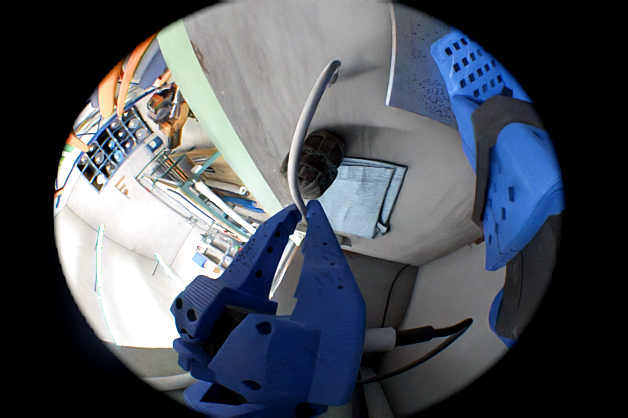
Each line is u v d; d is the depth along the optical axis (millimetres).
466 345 52
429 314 201
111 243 1699
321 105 110
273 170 232
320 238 60
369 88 80
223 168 1683
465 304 119
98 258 593
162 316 1327
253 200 2278
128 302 876
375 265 427
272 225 74
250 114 140
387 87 73
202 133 1449
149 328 785
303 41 51
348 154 153
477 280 121
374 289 384
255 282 57
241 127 164
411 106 68
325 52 59
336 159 126
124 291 1001
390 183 159
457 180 112
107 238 1636
